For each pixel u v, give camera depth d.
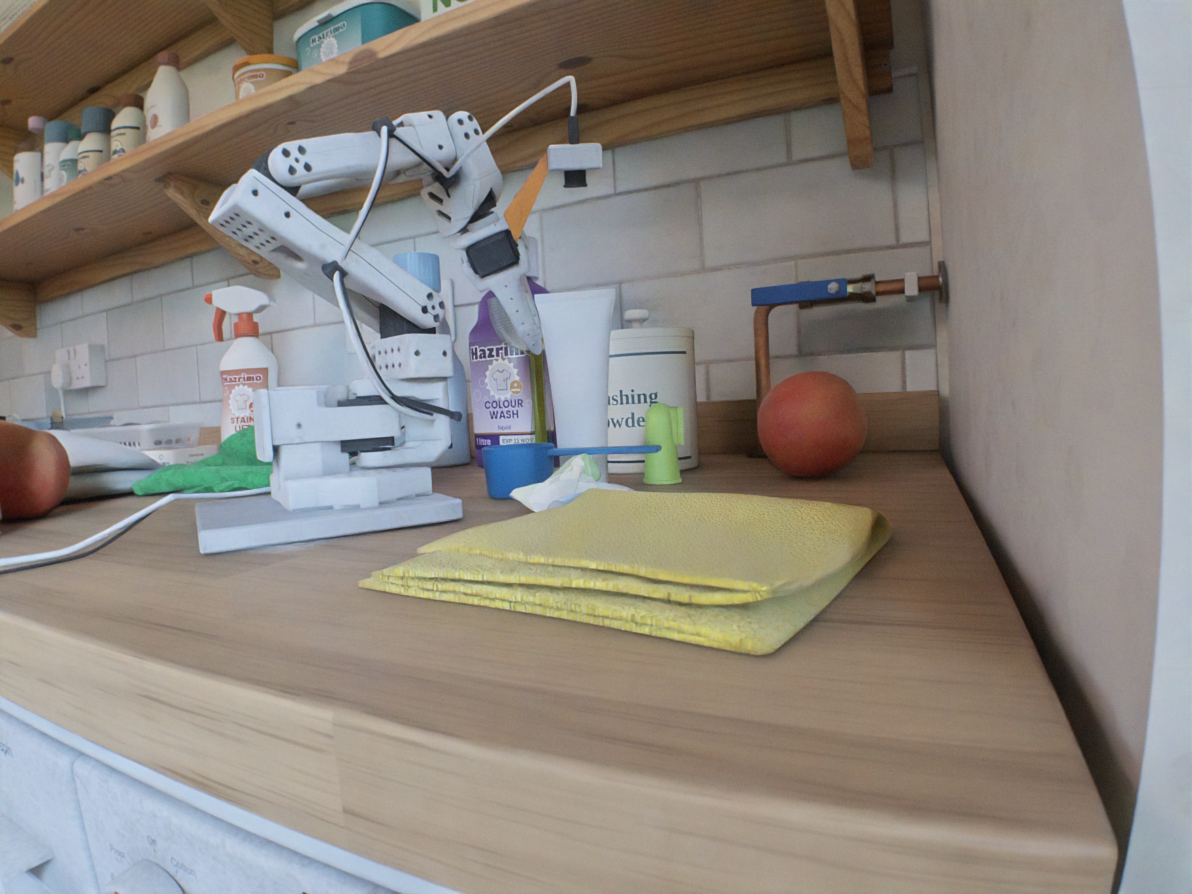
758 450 0.697
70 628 0.214
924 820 0.097
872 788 0.107
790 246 0.711
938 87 0.525
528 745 0.131
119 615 0.229
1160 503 0.103
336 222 0.996
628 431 0.593
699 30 0.608
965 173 0.387
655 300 0.783
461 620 0.211
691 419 0.611
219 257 1.123
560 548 0.254
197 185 0.897
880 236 0.670
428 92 0.708
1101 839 0.086
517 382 0.695
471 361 0.732
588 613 0.198
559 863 0.125
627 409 0.592
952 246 0.524
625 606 0.196
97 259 1.269
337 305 0.444
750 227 0.728
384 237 0.956
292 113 0.729
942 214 0.613
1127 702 0.117
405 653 0.184
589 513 0.323
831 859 0.102
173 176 0.863
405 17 0.738
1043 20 0.156
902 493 0.408
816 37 0.623
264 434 0.381
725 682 0.155
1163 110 0.097
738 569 0.208
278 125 0.756
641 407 0.589
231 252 0.966
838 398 0.473
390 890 0.219
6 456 0.460
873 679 0.150
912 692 0.141
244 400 0.909
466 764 0.133
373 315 0.455
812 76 0.667
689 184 0.755
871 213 0.672
